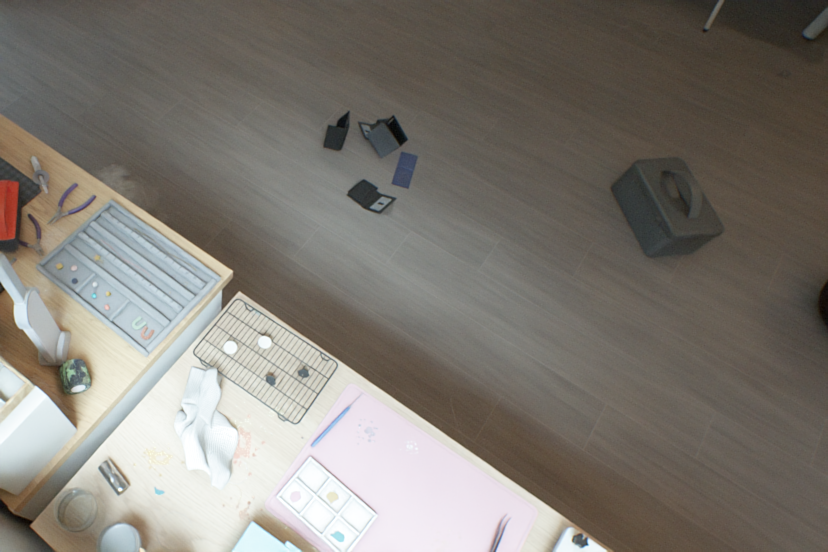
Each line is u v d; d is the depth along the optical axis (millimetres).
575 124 2325
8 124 1289
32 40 2548
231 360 1032
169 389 1007
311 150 2259
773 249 2053
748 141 2283
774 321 1924
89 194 1199
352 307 1945
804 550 1604
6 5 2657
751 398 1803
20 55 2505
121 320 1063
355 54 2510
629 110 2360
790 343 1888
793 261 2031
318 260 2029
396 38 2557
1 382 802
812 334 1903
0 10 2640
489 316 1931
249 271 2008
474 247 2055
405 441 964
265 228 2090
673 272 2010
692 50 2520
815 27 2496
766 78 2442
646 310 1942
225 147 2265
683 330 1909
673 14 2629
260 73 2454
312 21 2608
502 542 893
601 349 1877
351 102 2378
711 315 1934
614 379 1830
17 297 826
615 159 2242
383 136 2216
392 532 899
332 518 906
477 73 2458
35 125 2318
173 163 2228
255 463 949
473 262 2027
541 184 2186
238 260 2028
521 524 905
